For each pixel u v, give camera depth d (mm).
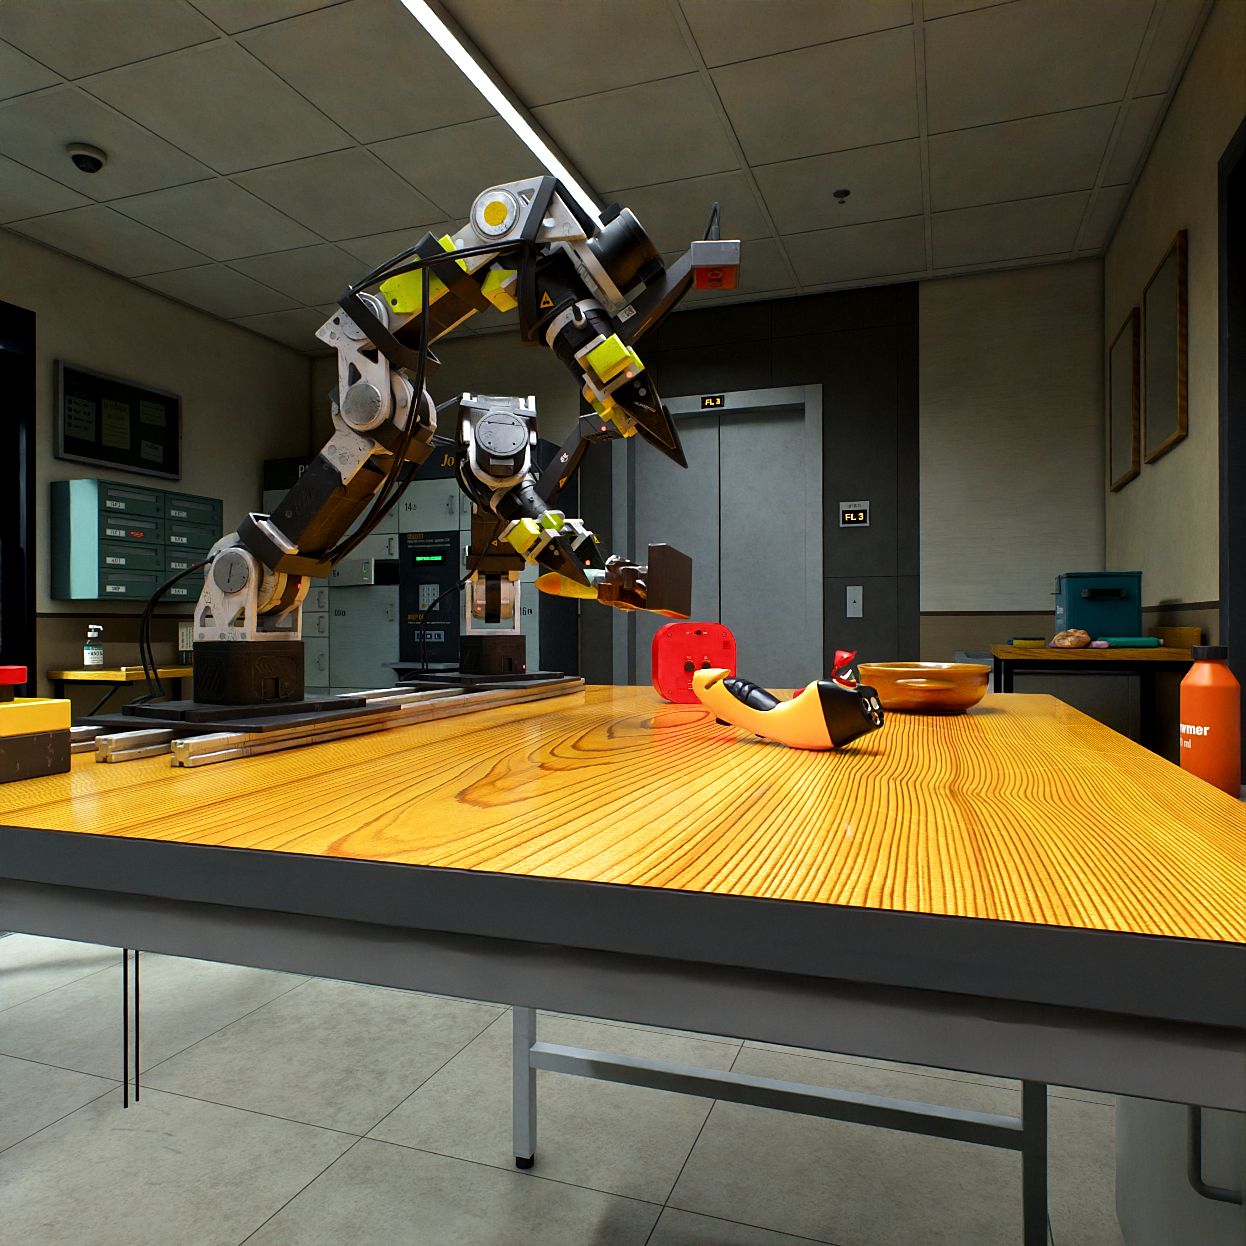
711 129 2940
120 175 3229
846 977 344
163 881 451
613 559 956
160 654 4376
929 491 4218
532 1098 1606
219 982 2437
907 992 346
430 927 402
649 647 4824
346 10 2366
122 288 4180
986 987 328
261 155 3095
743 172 3221
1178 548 2715
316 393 5413
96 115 2849
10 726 617
